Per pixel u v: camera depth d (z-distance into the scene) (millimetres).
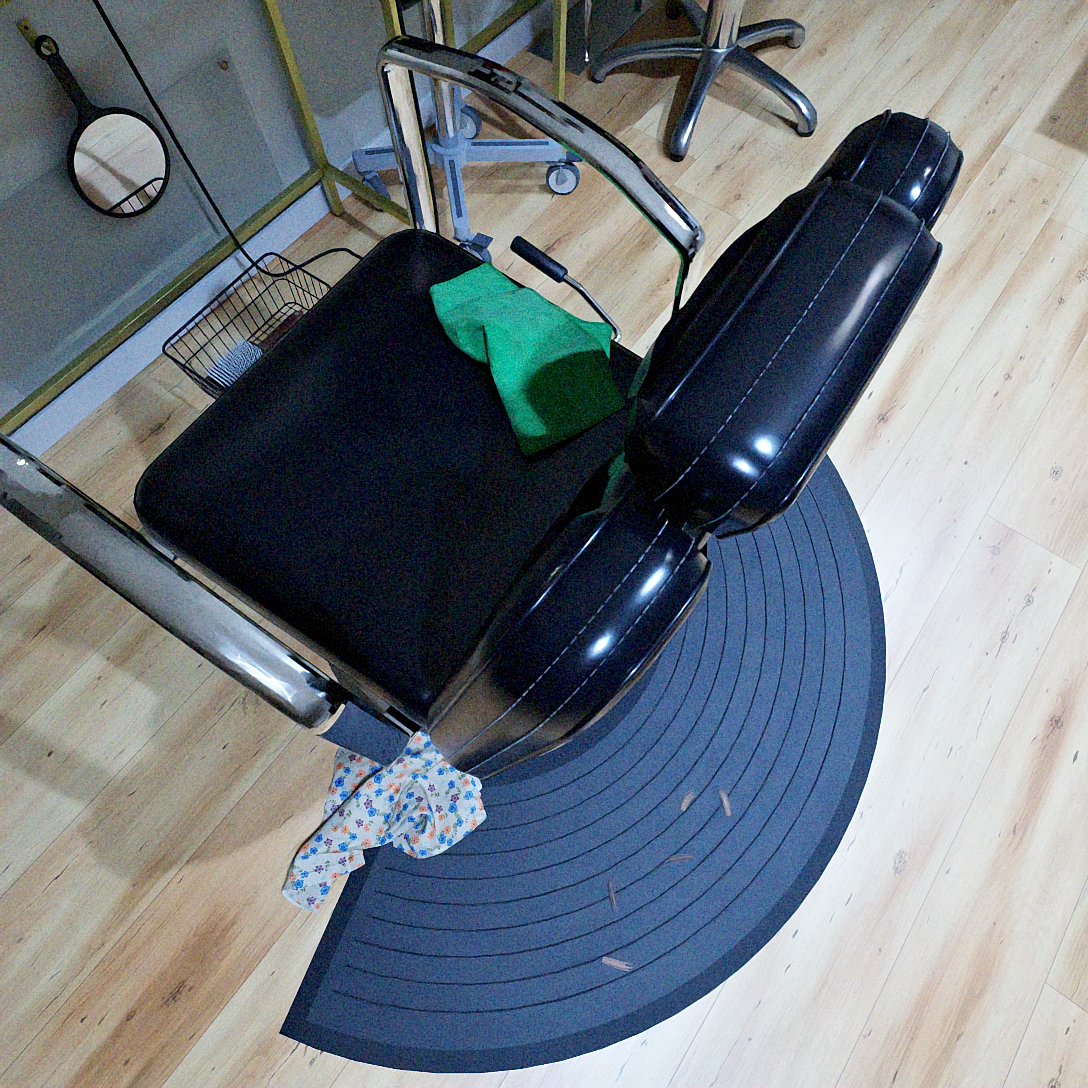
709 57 1677
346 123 1525
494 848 1087
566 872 1074
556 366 779
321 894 1060
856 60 1837
